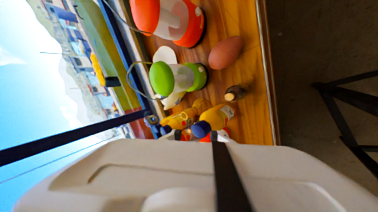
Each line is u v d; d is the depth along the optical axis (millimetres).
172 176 61
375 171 374
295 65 607
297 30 556
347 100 287
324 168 61
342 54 488
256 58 191
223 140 116
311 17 511
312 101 611
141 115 500
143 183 57
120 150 85
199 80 246
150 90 455
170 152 81
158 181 58
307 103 629
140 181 58
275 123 452
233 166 55
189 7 190
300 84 620
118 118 429
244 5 176
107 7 430
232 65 225
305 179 55
